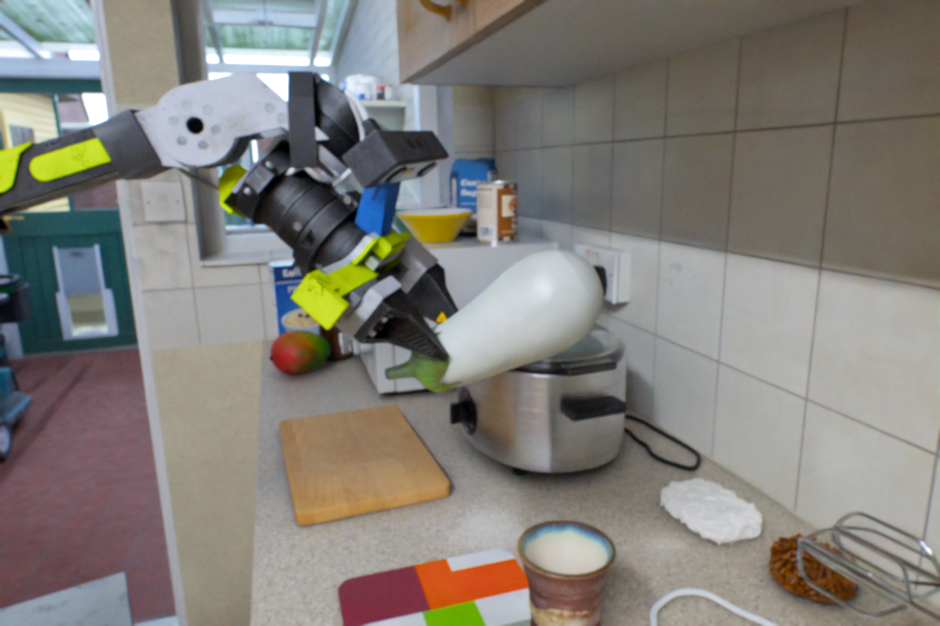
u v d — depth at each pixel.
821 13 0.650
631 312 1.059
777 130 0.724
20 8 3.692
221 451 1.581
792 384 0.734
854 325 0.648
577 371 0.773
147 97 1.375
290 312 1.426
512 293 0.454
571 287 0.444
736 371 0.824
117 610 0.719
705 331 0.877
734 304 0.817
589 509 0.761
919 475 0.594
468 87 1.575
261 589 0.627
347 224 0.470
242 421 1.581
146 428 3.345
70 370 4.361
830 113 0.654
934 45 0.548
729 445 0.849
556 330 0.449
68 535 2.368
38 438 3.245
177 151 0.443
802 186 0.697
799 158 0.697
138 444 3.149
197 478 1.577
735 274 0.810
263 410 1.096
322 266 0.475
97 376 4.220
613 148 1.070
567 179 1.245
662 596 0.606
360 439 0.927
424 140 0.479
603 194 1.115
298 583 0.635
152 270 1.449
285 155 0.471
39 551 2.271
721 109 0.809
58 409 3.641
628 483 0.821
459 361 0.468
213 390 1.544
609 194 1.095
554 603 0.507
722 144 0.813
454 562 0.658
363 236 0.471
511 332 0.453
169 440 1.538
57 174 0.433
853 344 0.651
